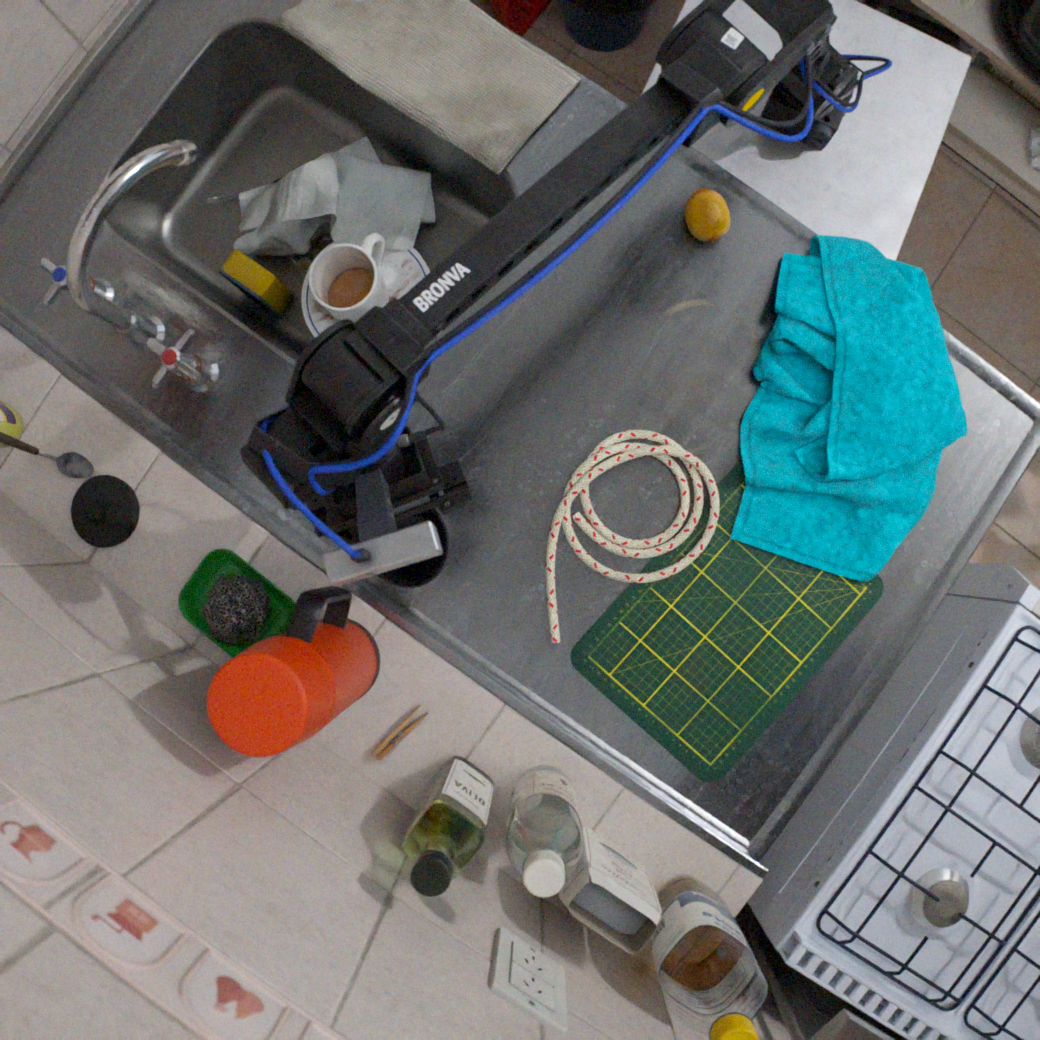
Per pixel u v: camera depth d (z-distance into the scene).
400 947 0.652
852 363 0.951
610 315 1.003
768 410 0.996
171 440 0.979
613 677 0.992
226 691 0.670
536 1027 0.664
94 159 1.008
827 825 1.097
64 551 0.937
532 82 1.003
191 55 1.011
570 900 0.800
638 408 1.001
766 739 0.993
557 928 0.890
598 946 0.913
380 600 0.956
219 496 0.958
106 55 1.007
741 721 0.990
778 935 1.023
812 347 0.955
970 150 1.835
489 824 0.950
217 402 1.002
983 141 1.786
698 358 1.002
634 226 1.006
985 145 1.786
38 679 0.650
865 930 1.013
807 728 0.993
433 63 1.005
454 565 0.997
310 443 0.691
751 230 1.006
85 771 0.582
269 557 0.957
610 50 1.875
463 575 0.997
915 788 1.010
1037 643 1.021
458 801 0.797
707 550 0.995
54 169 1.008
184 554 0.957
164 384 1.002
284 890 0.620
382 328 0.638
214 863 0.591
